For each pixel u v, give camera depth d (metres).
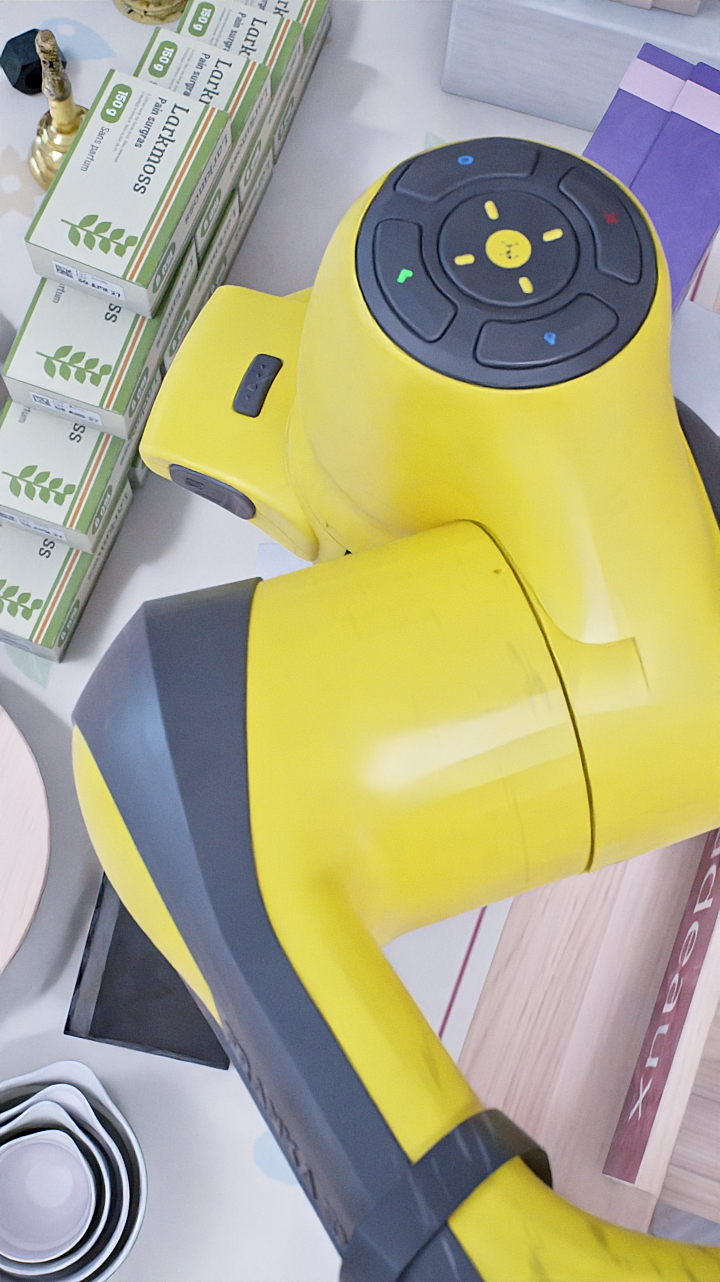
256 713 0.381
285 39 0.888
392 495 0.429
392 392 0.382
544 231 0.379
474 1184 0.315
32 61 0.926
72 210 0.781
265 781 0.376
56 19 0.968
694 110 0.594
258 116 0.859
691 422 0.421
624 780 0.394
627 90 0.597
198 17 0.889
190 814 0.371
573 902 0.853
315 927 0.358
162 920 0.386
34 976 0.835
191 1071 0.826
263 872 0.368
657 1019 0.820
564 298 0.372
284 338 0.525
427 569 0.403
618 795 0.396
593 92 0.923
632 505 0.384
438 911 0.407
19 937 0.795
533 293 0.372
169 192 0.784
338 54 0.968
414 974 0.841
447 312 0.370
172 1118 0.821
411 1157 0.323
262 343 0.526
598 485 0.380
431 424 0.384
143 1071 0.826
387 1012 0.344
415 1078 0.333
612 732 0.390
